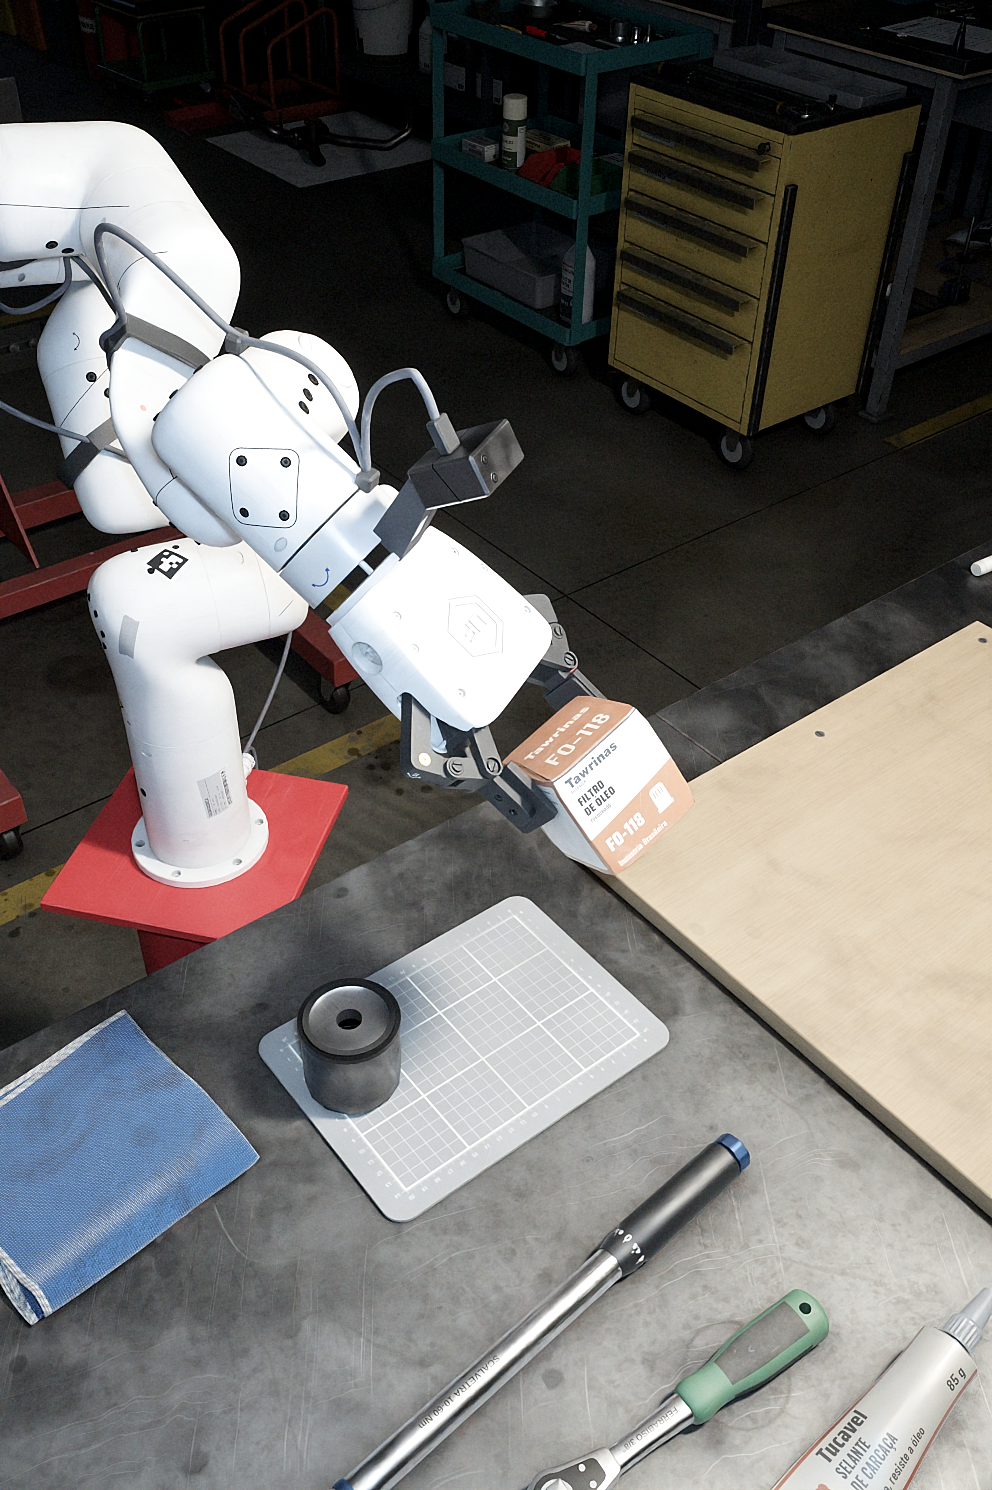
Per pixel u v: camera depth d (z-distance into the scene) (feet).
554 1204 2.770
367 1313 2.584
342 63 19.482
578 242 11.354
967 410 12.053
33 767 8.101
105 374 3.420
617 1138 2.893
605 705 2.510
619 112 12.783
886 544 10.274
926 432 11.708
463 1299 2.610
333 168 16.817
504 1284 2.635
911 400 12.186
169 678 3.540
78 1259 2.602
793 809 3.619
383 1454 2.326
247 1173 2.809
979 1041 3.040
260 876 4.028
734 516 10.544
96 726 8.408
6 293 13.605
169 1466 2.365
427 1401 2.460
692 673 8.966
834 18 10.798
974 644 4.223
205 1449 2.388
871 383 11.719
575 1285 2.562
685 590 9.728
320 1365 2.506
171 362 2.862
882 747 3.826
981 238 13.249
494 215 15.675
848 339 10.815
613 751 2.418
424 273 14.260
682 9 11.506
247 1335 2.547
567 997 3.172
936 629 4.384
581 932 3.343
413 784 8.058
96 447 3.386
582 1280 2.569
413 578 2.422
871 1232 2.738
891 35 10.396
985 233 13.229
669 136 9.901
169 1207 2.711
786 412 10.805
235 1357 2.514
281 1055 3.028
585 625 9.364
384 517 2.336
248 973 3.220
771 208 9.559
